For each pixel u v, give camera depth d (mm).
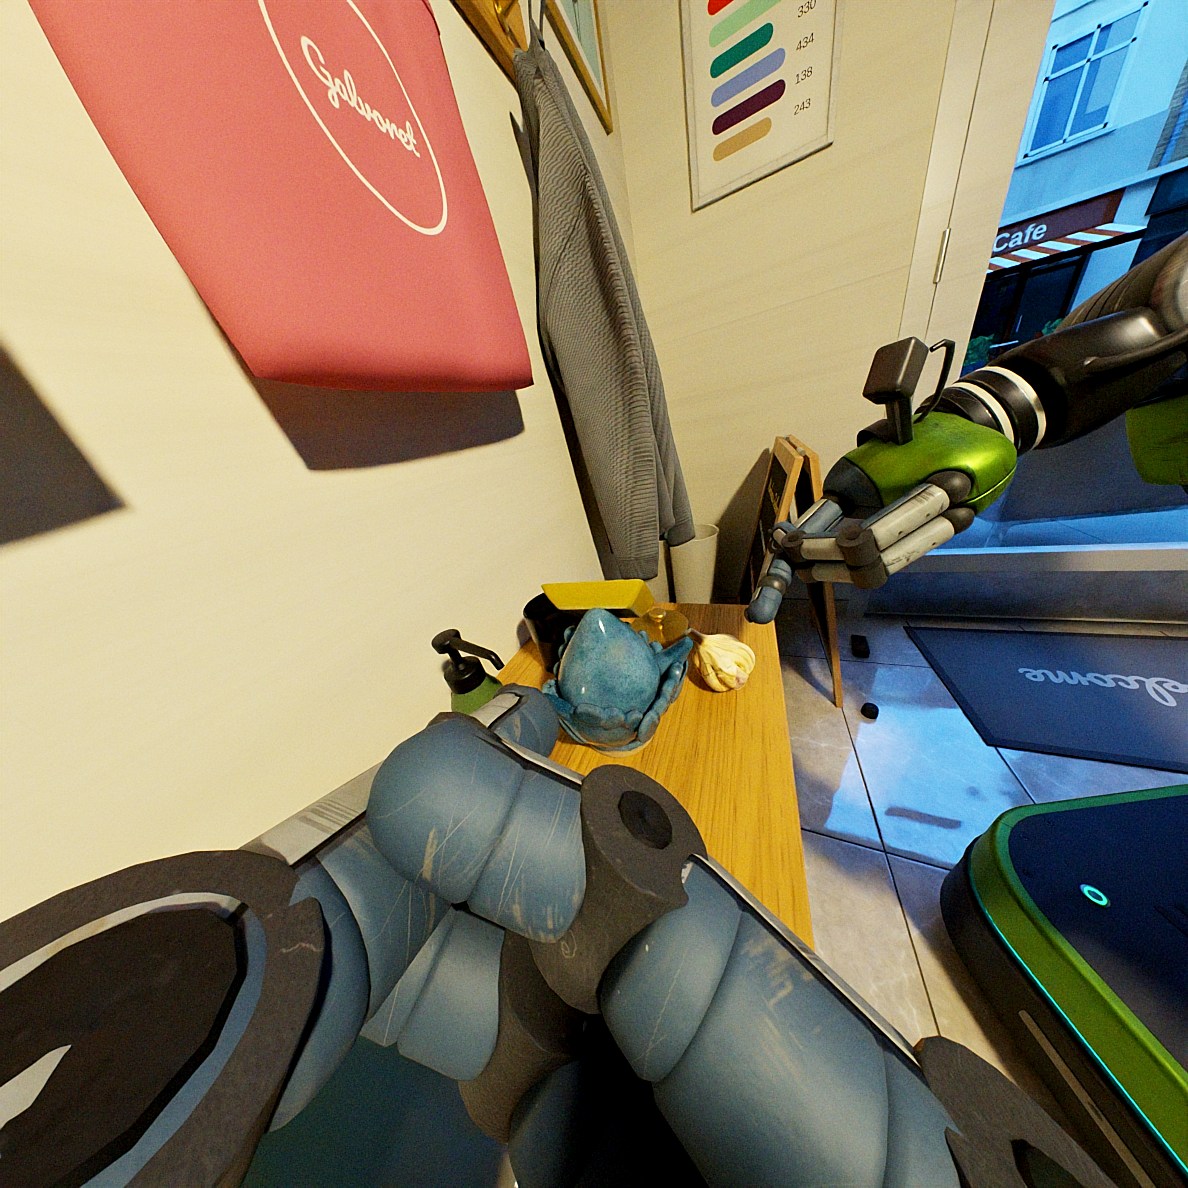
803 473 790
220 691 188
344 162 177
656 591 1198
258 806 204
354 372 192
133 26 115
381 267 197
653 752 270
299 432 223
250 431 199
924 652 997
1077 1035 323
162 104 122
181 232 131
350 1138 69
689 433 1141
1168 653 806
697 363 1024
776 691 295
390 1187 71
